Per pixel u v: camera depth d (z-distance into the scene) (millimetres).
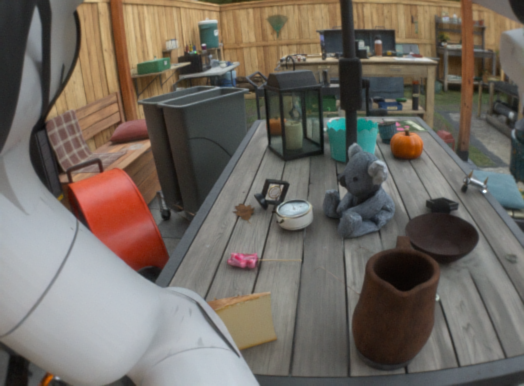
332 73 3843
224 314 515
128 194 1276
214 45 5295
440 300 605
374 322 447
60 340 172
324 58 3824
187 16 5062
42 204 187
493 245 726
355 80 1009
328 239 848
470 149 3322
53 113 2353
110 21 3035
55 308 170
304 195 1075
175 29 4638
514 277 610
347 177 837
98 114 2870
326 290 681
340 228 835
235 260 770
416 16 6197
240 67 7189
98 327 189
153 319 231
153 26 3970
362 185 827
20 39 94
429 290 414
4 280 151
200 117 1952
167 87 4466
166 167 2242
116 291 210
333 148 1305
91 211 1180
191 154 1988
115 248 1162
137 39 3609
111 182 1307
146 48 3833
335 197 925
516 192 1401
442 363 467
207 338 302
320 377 491
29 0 89
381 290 429
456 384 423
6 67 91
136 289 230
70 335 176
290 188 1128
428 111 3832
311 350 543
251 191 1132
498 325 507
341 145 1268
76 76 2610
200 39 5282
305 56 4163
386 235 835
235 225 963
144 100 2222
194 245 871
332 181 1150
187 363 269
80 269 191
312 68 3854
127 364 205
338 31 5658
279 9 6587
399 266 510
